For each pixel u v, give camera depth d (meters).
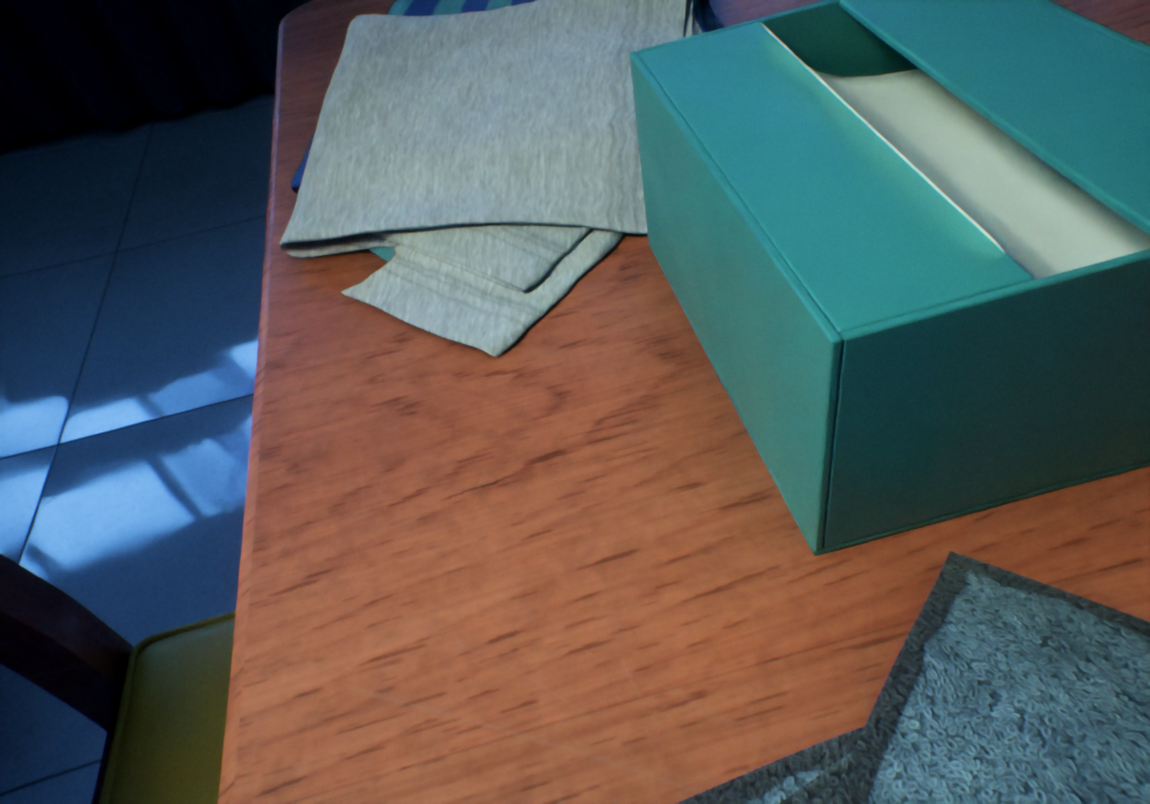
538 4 0.338
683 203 0.209
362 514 0.207
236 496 1.278
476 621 0.180
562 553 0.189
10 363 1.610
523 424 0.220
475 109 0.302
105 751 0.539
